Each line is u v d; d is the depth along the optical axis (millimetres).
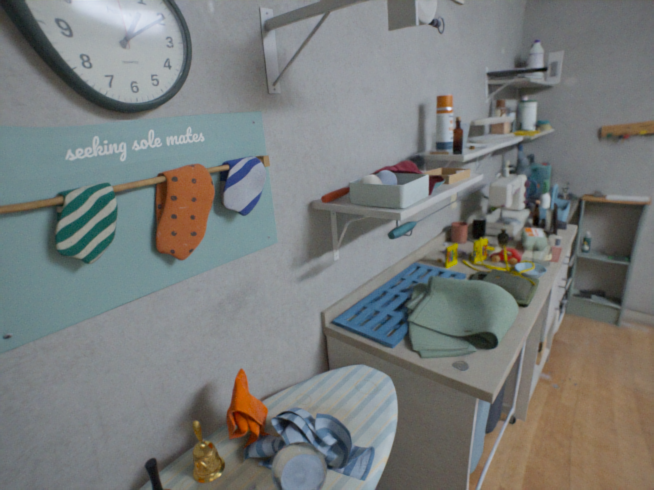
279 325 1033
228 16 766
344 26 1054
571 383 2016
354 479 680
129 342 709
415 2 616
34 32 512
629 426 1784
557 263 1484
